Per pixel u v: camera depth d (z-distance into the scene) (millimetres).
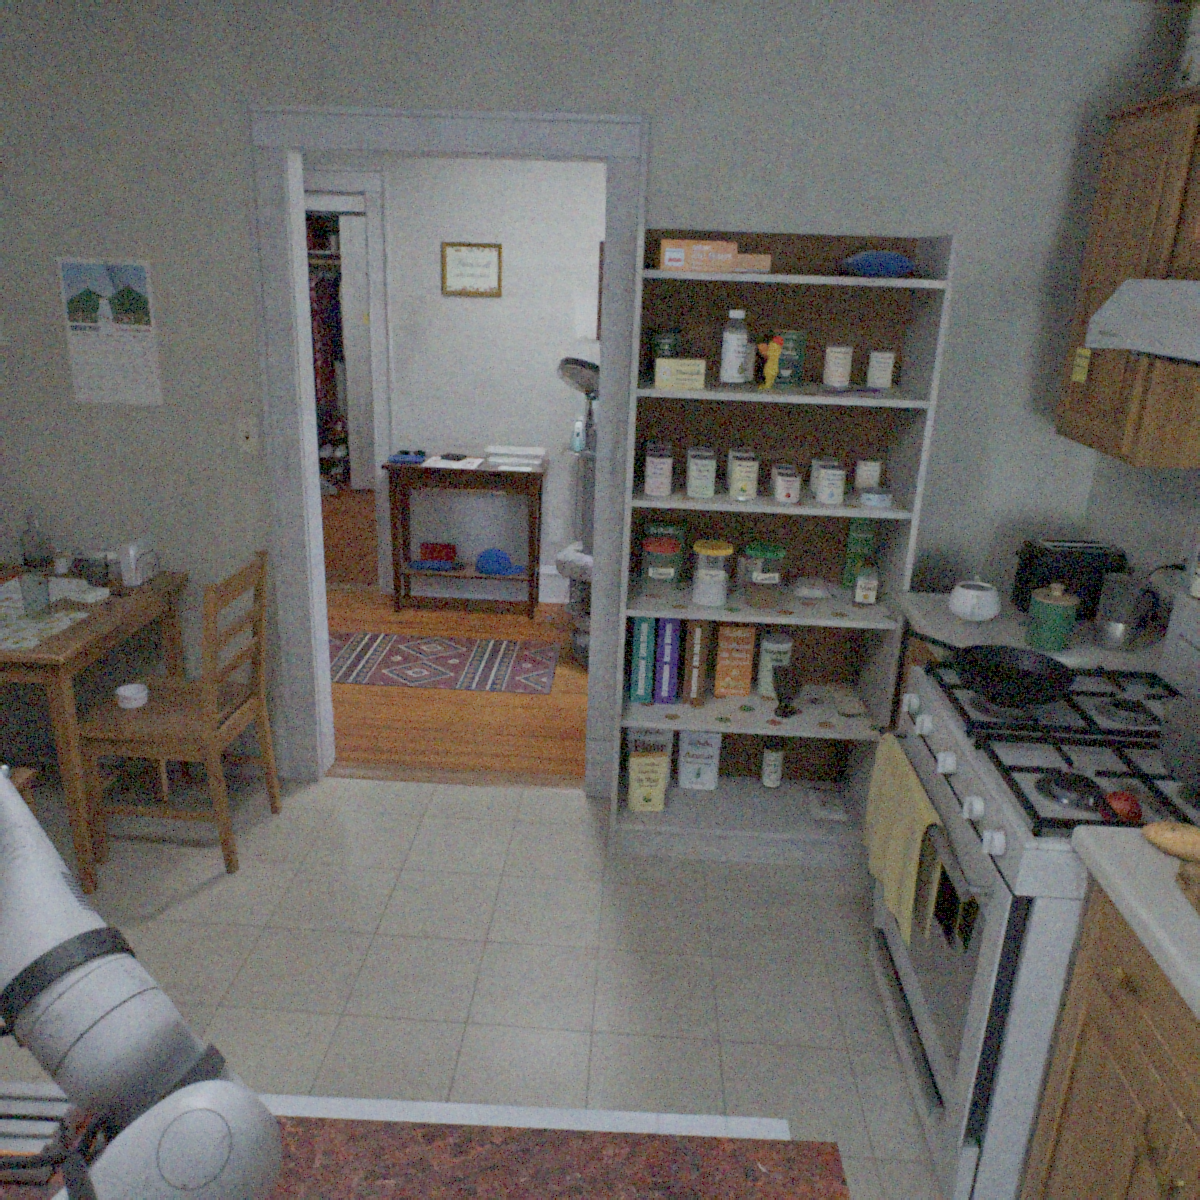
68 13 2751
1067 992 1719
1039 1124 1766
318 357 7623
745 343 2656
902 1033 2154
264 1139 535
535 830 3211
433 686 4243
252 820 3210
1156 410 2130
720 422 2977
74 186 2897
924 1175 2033
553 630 4950
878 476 2862
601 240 4764
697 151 2773
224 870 2947
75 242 2948
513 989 2509
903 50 2664
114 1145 524
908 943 2023
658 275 2521
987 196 2767
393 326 4950
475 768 3587
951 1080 1900
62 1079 552
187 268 2954
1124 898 1441
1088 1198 1578
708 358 2919
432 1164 1045
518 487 4864
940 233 2805
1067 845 1627
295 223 2931
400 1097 2175
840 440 2974
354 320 7290
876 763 2304
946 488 3036
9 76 2811
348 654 4549
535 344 4938
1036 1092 1791
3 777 638
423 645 4685
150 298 2985
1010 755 1943
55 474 3184
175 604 3217
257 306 2948
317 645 3338
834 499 2733
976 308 2864
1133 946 1477
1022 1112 1807
